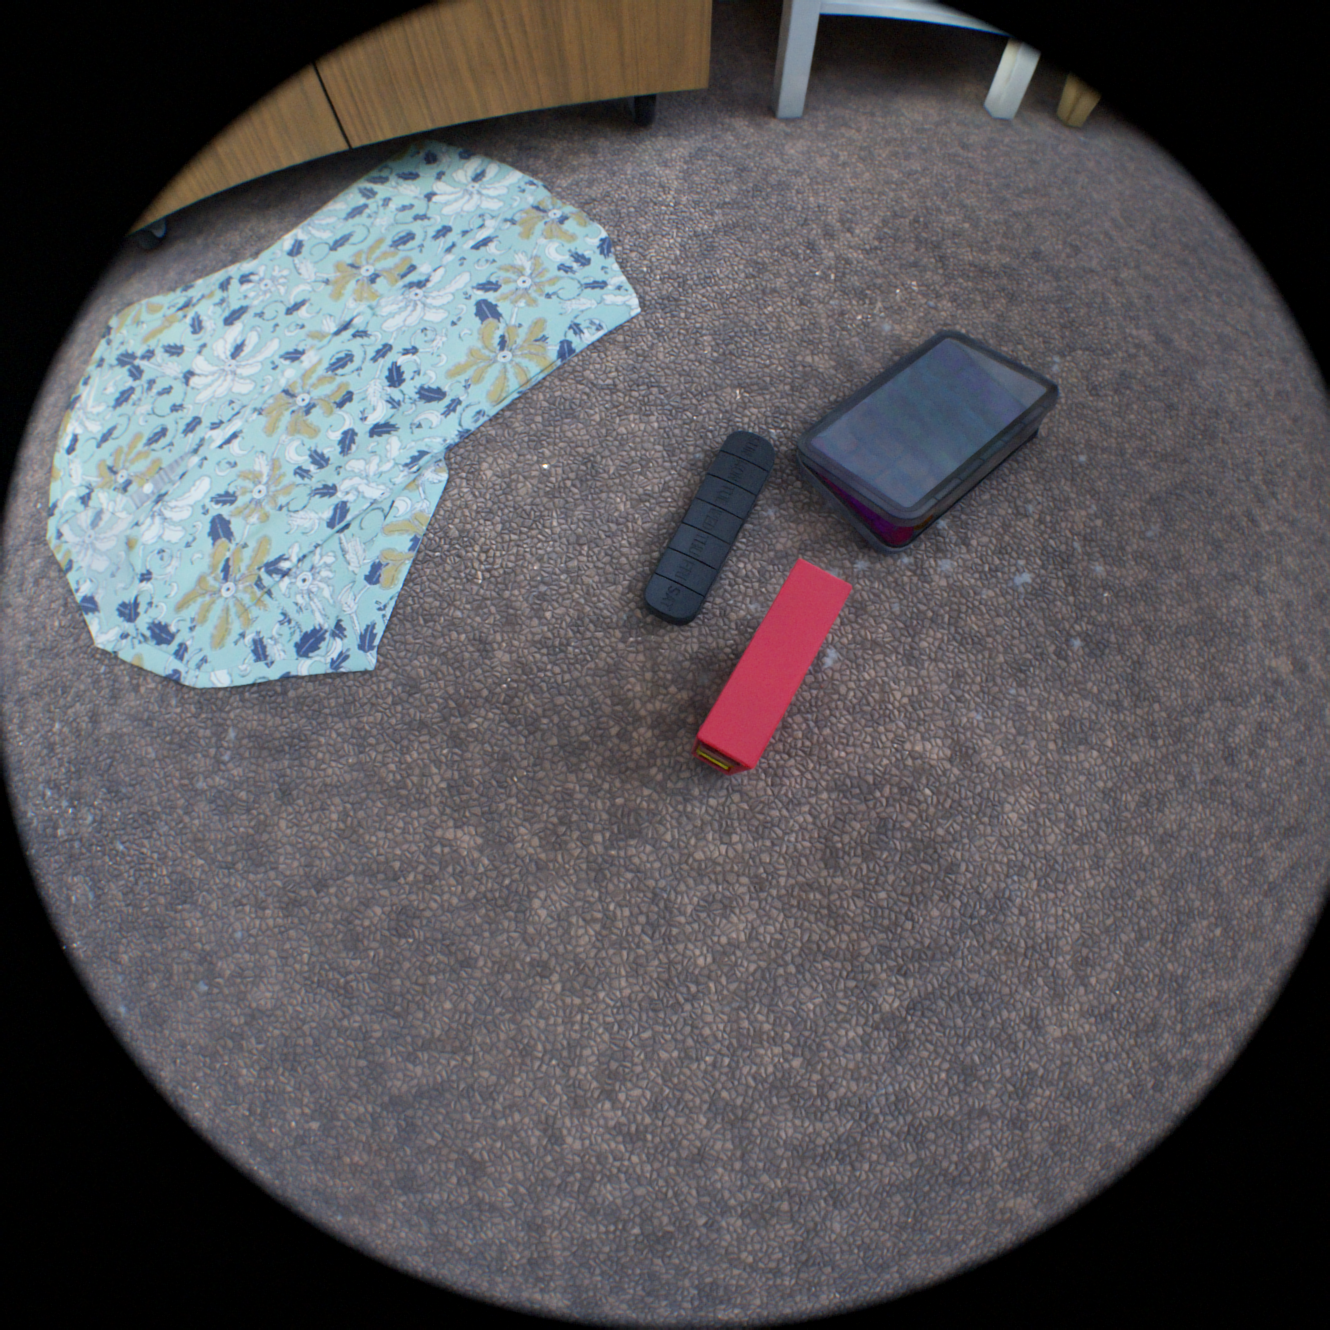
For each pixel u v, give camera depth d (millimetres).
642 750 465
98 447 527
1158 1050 407
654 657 483
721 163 622
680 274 579
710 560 482
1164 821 452
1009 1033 414
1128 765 464
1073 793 458
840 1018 418
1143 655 487
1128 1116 394
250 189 624
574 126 639
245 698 472
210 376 547
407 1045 410
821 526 512
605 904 437
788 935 433
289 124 473
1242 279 607
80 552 502
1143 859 445
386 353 549
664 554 484
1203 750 467
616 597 495
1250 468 536
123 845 440
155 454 523
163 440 526
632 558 504
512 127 639
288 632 482
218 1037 405
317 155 517
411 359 547
